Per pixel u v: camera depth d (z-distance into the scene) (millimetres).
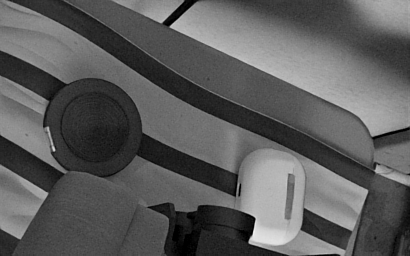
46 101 509
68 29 522
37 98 507
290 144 576
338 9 680
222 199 548
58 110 504
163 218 77
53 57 515
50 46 515
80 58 522
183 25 792
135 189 524
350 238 586
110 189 76
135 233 72
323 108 593
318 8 688
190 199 539
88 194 73
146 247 71
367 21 685
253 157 542
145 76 538
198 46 560
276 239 538
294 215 543
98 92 517
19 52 507
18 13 510
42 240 66
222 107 558
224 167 552
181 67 552
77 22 525
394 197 621
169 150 538
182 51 554
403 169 941
